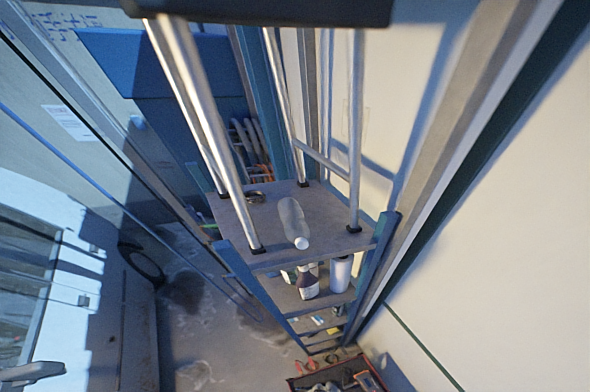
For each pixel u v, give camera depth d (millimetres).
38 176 2108
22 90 1624
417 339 785
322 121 515
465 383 646
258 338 1949
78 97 698
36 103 1701
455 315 540
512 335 419
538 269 323
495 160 306
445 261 483
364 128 399
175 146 995
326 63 407
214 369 1758
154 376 1487
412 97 289
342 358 1855
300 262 415
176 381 1688
